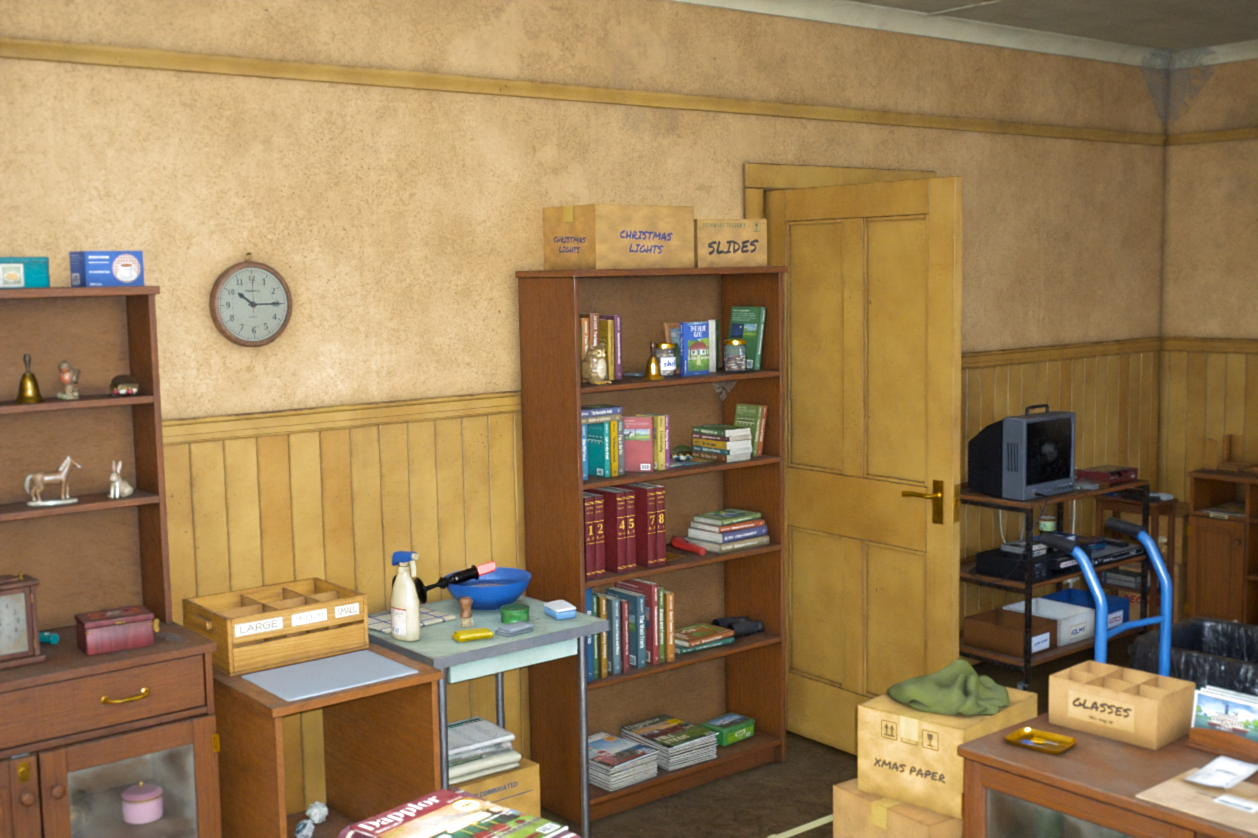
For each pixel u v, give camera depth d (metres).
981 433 5.788
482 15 4.338
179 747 3.637
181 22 3.746
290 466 4.030
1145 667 3.553
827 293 4.949
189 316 3.819
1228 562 6.311
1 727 3.157
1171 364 6.914
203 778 3.450
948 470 4.557
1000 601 6.249
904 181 4.610
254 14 3.873
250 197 3.904
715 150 4.991
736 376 4.691
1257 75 6.477
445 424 4.347
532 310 4.413
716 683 5.143
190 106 3.778
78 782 3.688
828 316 4.954
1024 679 5.634
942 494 4.580
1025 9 5.512
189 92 3.774
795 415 5.128
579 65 4.586
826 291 4.952
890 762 3.145
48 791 3.214
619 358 4.565
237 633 3.578
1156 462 6.995
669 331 4.764
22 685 3.169
